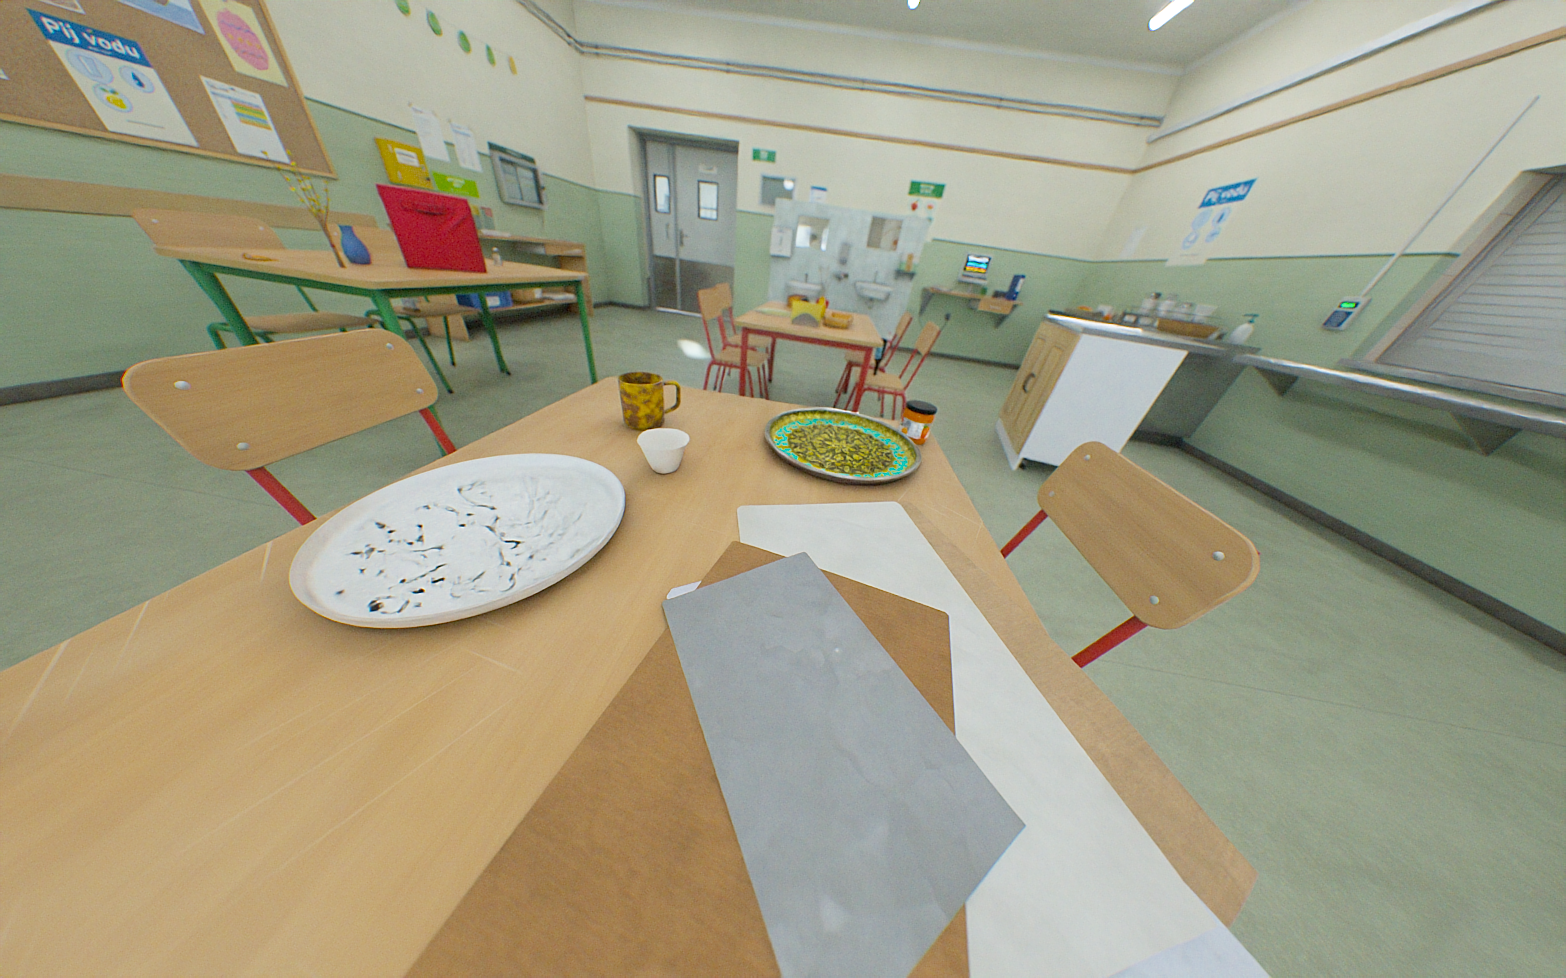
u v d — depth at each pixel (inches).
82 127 60.10
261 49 76.18
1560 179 64.71
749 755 9.68
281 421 21.33
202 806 7.77
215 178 73.62
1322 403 85.65
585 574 14.29
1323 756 36.65
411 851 7.60
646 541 16.27
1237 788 33.09
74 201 60.53
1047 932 7.68
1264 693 42.13
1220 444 105.47
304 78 82.89
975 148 157.70
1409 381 73.54
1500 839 32.27
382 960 6.47
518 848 7.79
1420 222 75.67
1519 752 39.84
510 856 7.68
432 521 15.13
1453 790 35.42
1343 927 26.12
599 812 8.45
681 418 28.23
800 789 9.18
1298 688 43.34
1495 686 47.60
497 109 127.24
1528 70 66.21
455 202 58.31
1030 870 8.48
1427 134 76.77
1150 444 117.13
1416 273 75.03
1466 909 27.85
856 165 165.86
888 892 7.85
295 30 80.45
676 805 8.72
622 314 192.41
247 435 20.05
